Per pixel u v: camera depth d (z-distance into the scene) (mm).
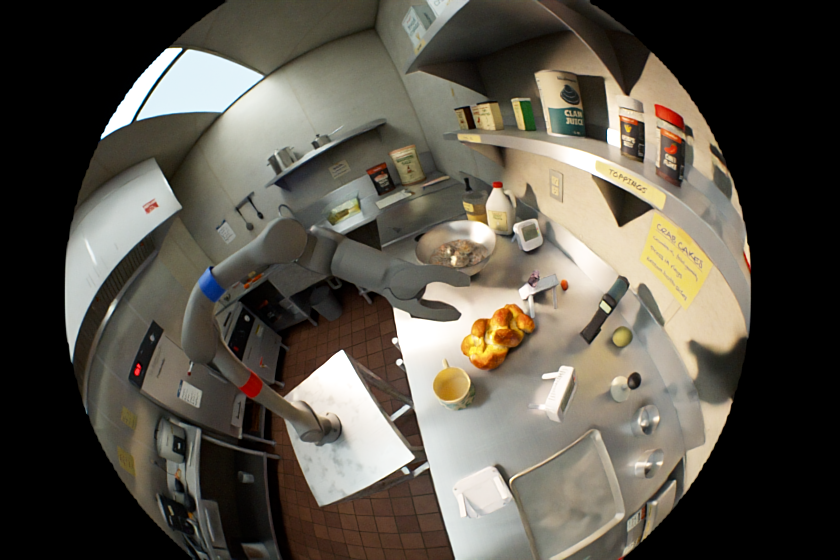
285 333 2363
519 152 597
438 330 616
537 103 339
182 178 980
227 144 1045
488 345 481
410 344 617
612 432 209
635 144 99
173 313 1073
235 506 560
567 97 182
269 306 2130
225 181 1300
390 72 1037
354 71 968
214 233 1614
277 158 1199
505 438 342
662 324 210
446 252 743
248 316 1645
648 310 258
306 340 2128
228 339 1295
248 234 1802
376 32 657
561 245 617
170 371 614
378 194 1764
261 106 937
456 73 436
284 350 2147
